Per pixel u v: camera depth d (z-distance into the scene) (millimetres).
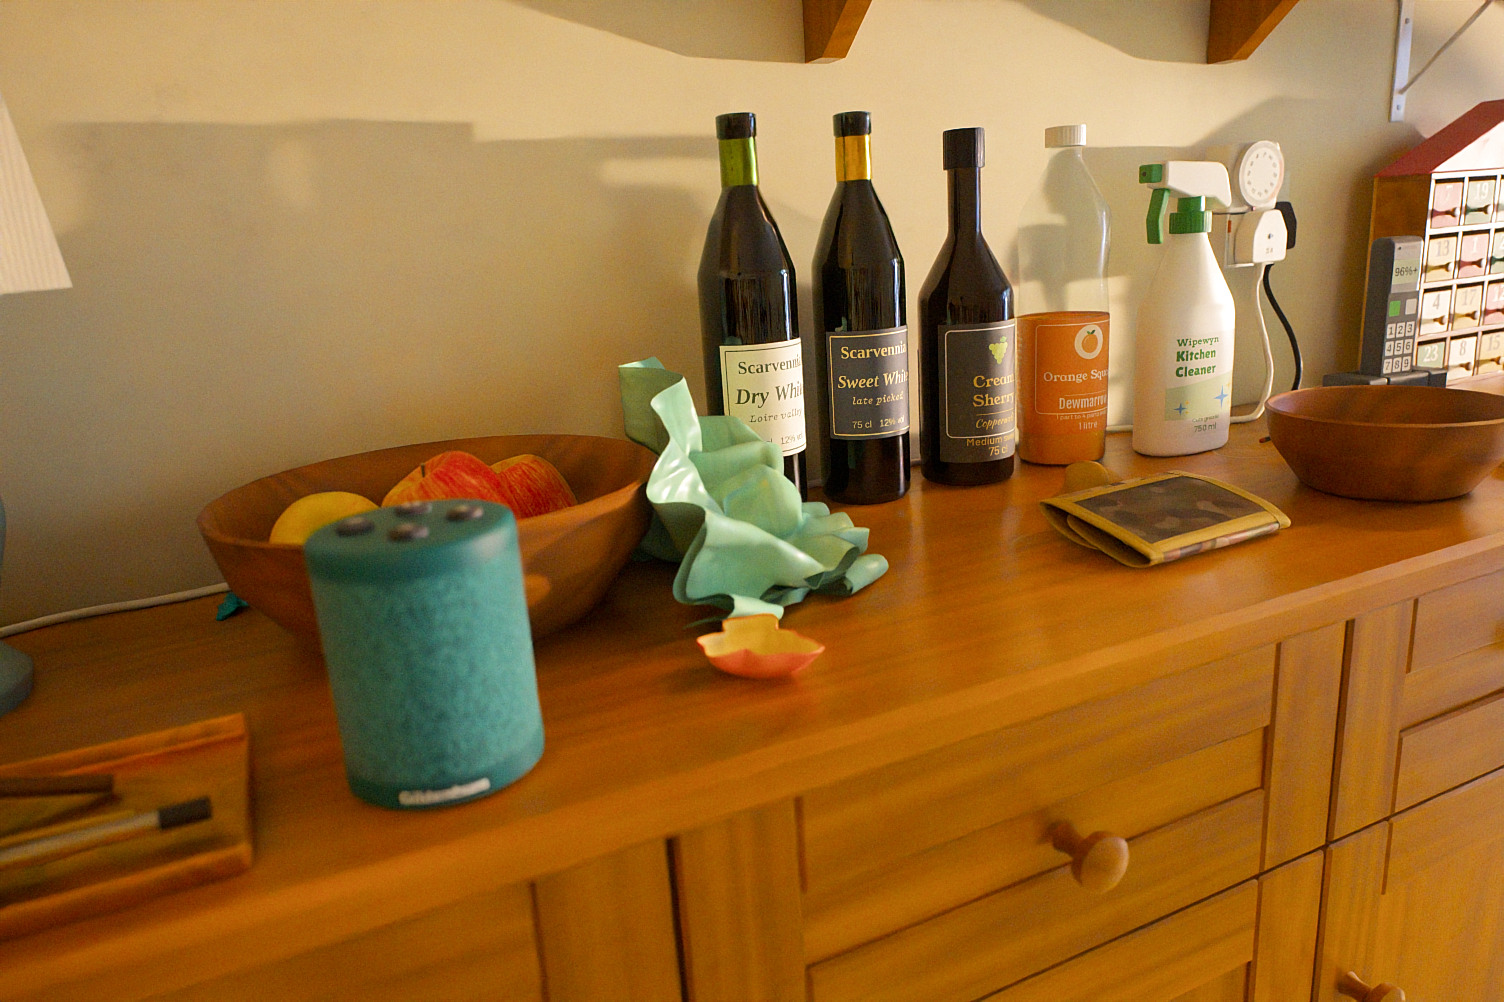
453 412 783
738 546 565
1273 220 1008
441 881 390
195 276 691
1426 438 689
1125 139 1003
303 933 371
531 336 796
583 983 450
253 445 728
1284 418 757
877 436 805
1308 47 1081
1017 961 569
